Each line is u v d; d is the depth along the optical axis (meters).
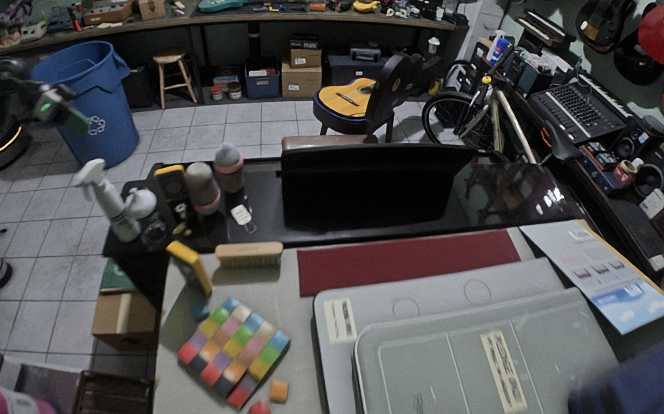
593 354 0.523
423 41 3.093
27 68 0.472
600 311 0.560
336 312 0.614
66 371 1.059
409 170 0.898
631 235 1.138
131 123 2.198
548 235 0.802
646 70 1.209
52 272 1.582
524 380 0.495
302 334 0.621
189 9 2.244
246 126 2.551
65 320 1.421
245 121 2.594
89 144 1.931
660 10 0.961
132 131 2.218
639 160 1.236
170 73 2.771
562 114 1.571
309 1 2.463
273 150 2.382
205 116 2.612
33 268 1.578
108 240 0.729
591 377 0.493
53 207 1.881
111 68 1.794
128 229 0.704
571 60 1.817
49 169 2.106
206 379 0.529
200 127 2.512
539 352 0.529
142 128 2.472
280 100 2.820
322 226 0.812
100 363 1.318
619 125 1.399
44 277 1.554
